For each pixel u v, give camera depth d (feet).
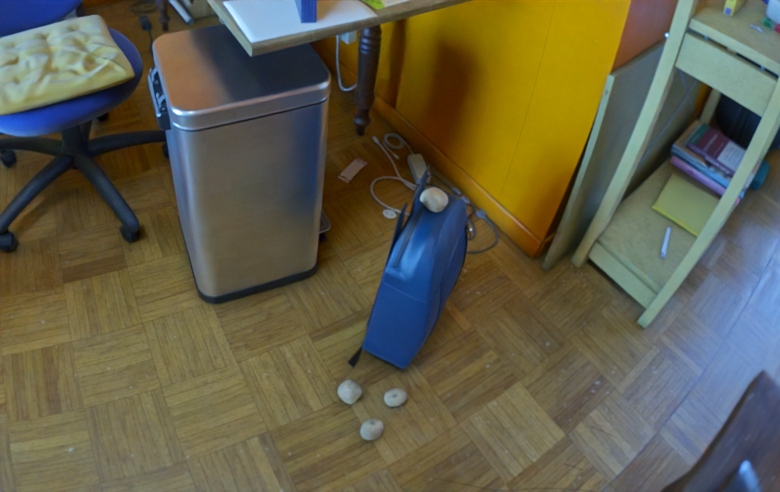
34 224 4.423
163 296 3.686
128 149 5.466
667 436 1.667
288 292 3.661
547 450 2.040
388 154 5.068
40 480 2.218
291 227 3.429
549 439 2.111
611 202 3.041
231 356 3.161
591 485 1.642
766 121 1.806
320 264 3.892
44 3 4.911
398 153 5.090
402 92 5.261
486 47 3.936
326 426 2.592
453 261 2.669
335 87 6.358
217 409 2.773
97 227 4.402
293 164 3.167
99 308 3.574
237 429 2.628
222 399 2.843
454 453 2.237
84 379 2.980
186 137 2.880
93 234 4.321
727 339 2.097
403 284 2.552
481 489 1.941
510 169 3.812
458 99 4.383
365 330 3.257
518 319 3.076
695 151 3.497
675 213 3.109
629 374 2.313
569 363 2.600
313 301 3.558
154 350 3.225
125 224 4.084
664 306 2.708
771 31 2.073
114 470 2.344
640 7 2.663
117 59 4.086
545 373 2.593
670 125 3.712
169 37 3.654
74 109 3.817
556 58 3.227
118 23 8.509
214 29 3.731
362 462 2.314
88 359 3.138
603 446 1.882
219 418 2.709
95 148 4.828
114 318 3.488
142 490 2.221
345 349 3.130
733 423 0.435
